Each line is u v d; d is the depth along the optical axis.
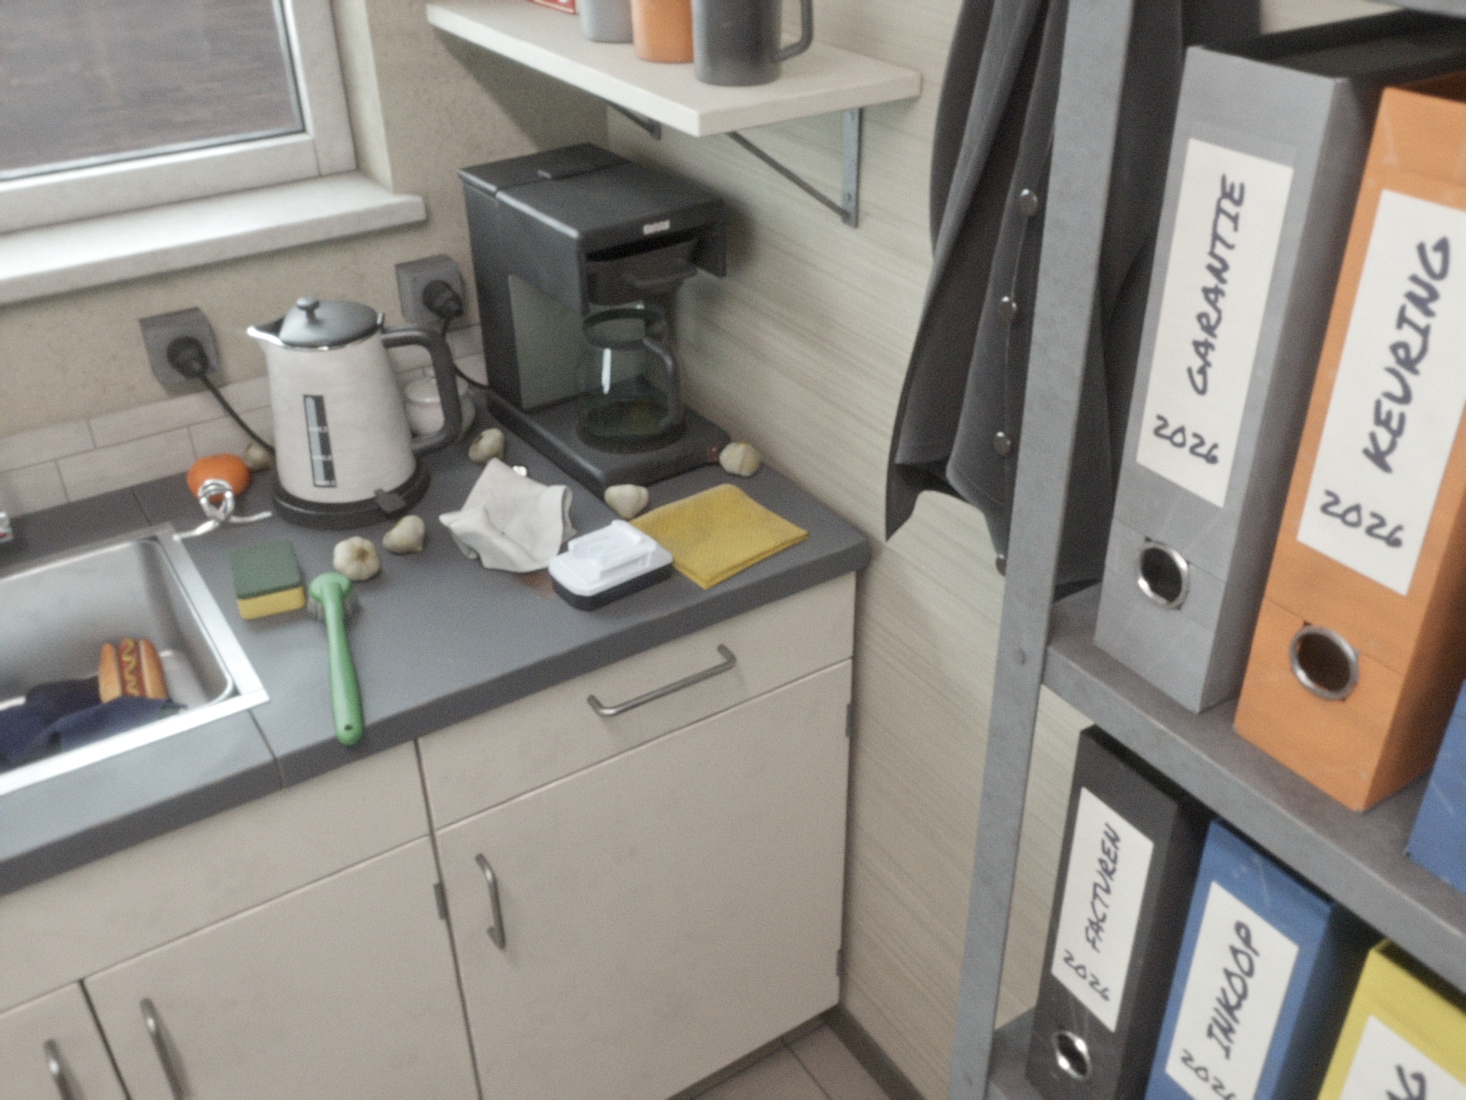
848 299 1.425
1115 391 1.028
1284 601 0.631
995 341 0.994
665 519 1.499
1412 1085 0.647
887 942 1.794
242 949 1.296
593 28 1.336
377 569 1.430
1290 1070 0.740
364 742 1.239
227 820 1.220
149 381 1.593
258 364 1.656
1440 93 0.531
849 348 1.451
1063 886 0.842
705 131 1.123
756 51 1.165
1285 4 0.898
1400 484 0.560
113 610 1.527
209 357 1.573
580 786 1.447
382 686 1.279
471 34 1.456
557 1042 1.621
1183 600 0.677
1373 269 0.541
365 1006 1.419
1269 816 0.644
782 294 1.532
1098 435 1.016
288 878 1.287
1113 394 1.030
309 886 1.307
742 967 1.761
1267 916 0.703
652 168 1.581
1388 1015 0.646
